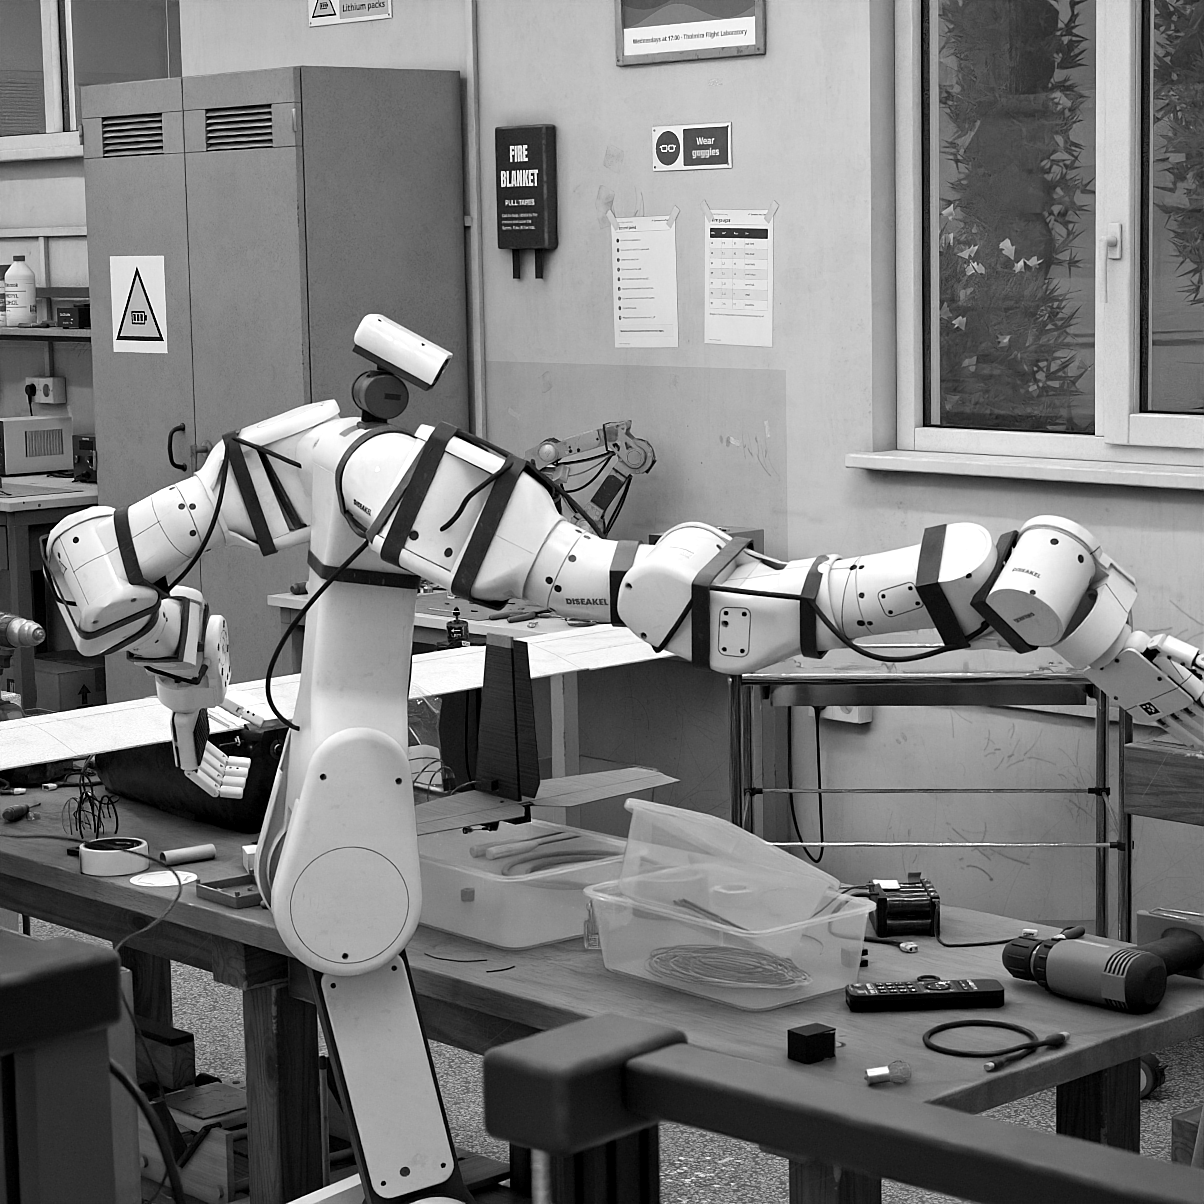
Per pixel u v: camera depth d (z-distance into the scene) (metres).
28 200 8.285
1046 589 2.526
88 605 3.168
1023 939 3.077
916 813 5.965
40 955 1.305
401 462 2.811
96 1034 1.314
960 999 2.995
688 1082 1.112
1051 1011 2.983
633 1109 1.135
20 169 8.299
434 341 6.785
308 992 3.523
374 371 2.989
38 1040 1.284
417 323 6.744
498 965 3.215
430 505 2.757
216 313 6.755
